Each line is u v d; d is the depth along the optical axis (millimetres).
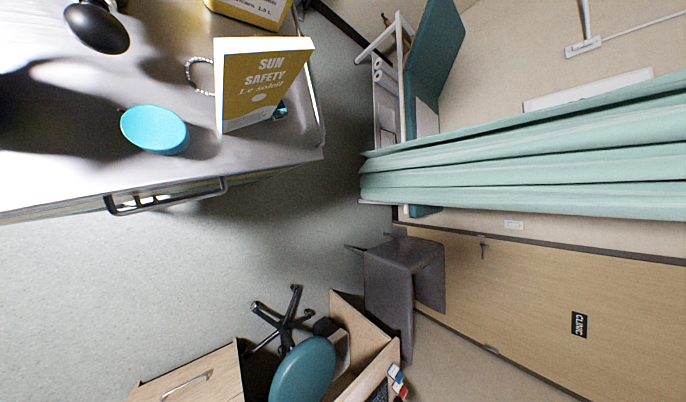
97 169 190
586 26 874
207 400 633
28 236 539
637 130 374
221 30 280
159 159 228
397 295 1085
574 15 956
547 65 1073
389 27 1386
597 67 901
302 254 1295
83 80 182
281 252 1187
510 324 1225
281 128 349
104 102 194
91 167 187
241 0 261
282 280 1183
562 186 532
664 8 686
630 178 384
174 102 239
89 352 617
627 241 831
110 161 197
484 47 1358
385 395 774
